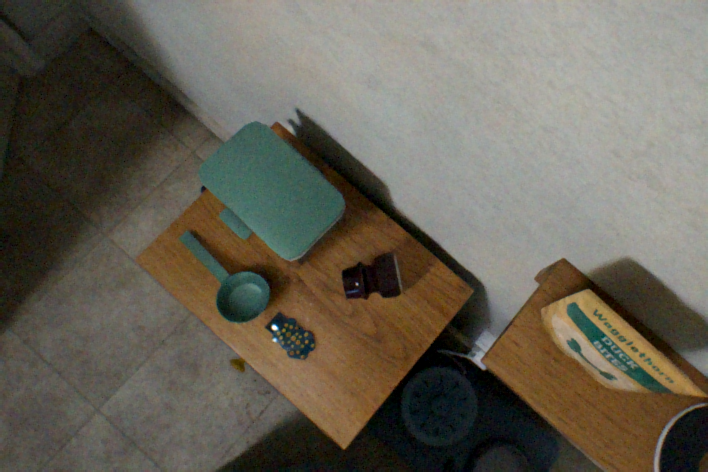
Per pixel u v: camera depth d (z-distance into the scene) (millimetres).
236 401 1768
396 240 1090
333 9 630
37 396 1713
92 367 1747
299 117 1089
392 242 1088
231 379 1780
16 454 1673
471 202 805
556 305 641
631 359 578
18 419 1694
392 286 1010
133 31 1599
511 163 625
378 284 1010
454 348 1872
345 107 860
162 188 1891
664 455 674
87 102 1930
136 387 1747
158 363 1769
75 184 1865
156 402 1743
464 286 1084
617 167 491
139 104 1947
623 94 414
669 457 674
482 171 695
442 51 541
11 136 1878
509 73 493
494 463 1791
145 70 1904
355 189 1104
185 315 1809
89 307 1785
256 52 953
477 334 1514
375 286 1018
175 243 1046
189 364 1777
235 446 1739
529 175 617
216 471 1718
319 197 955
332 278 1061
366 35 624
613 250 619
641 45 367
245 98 1283
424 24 526
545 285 715
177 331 1796
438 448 1795
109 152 1900
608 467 674
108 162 1892
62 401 1717
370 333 1046
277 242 931
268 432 1757
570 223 640
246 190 945
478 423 1824
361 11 590
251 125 971
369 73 699
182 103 1911
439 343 1868
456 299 1076
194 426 1739
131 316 1791
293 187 955
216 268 1026
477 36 483
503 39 461
